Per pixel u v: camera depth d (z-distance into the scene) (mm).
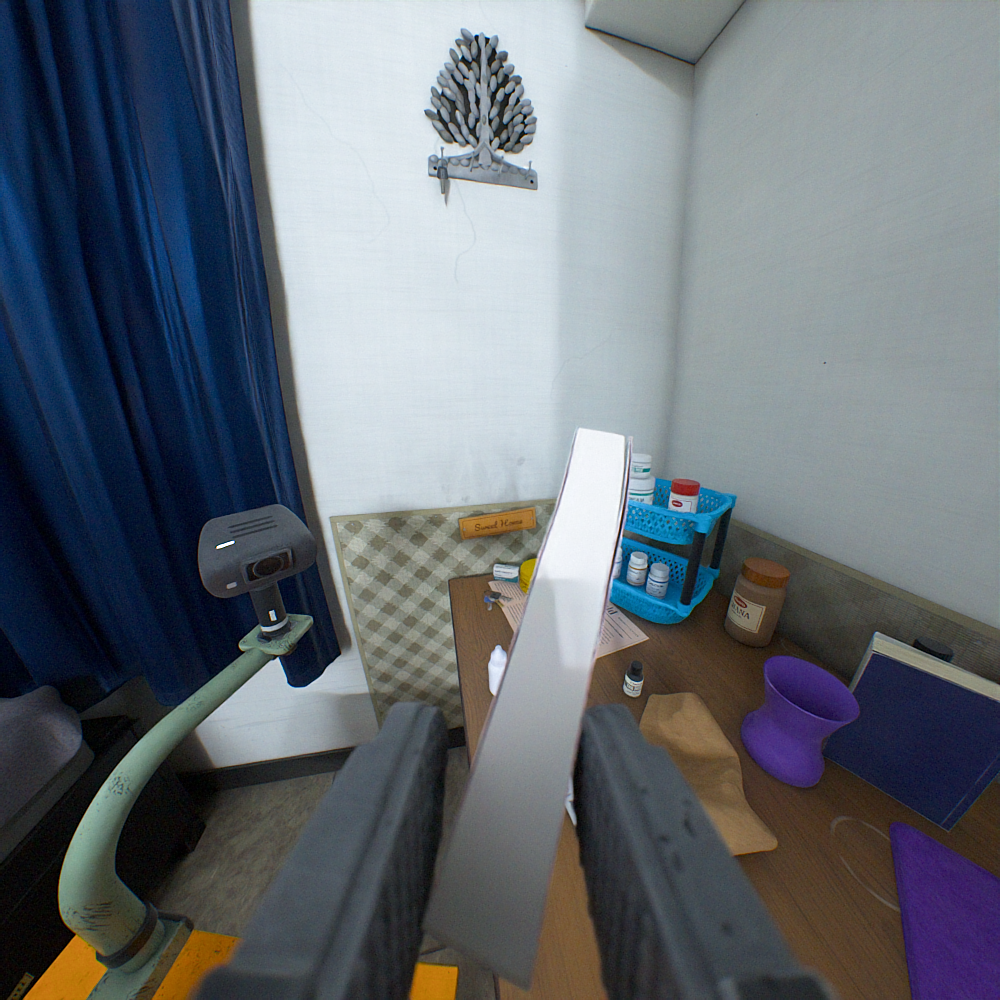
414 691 880
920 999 173
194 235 399
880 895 222
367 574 748
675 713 375
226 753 798
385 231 572
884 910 214
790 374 517
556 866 259
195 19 354
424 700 899
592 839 50
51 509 500
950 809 253
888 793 289
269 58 452
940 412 340
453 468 737
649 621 599
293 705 806
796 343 501
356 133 514
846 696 304
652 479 635
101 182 402
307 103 483
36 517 481
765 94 484
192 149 376
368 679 830
